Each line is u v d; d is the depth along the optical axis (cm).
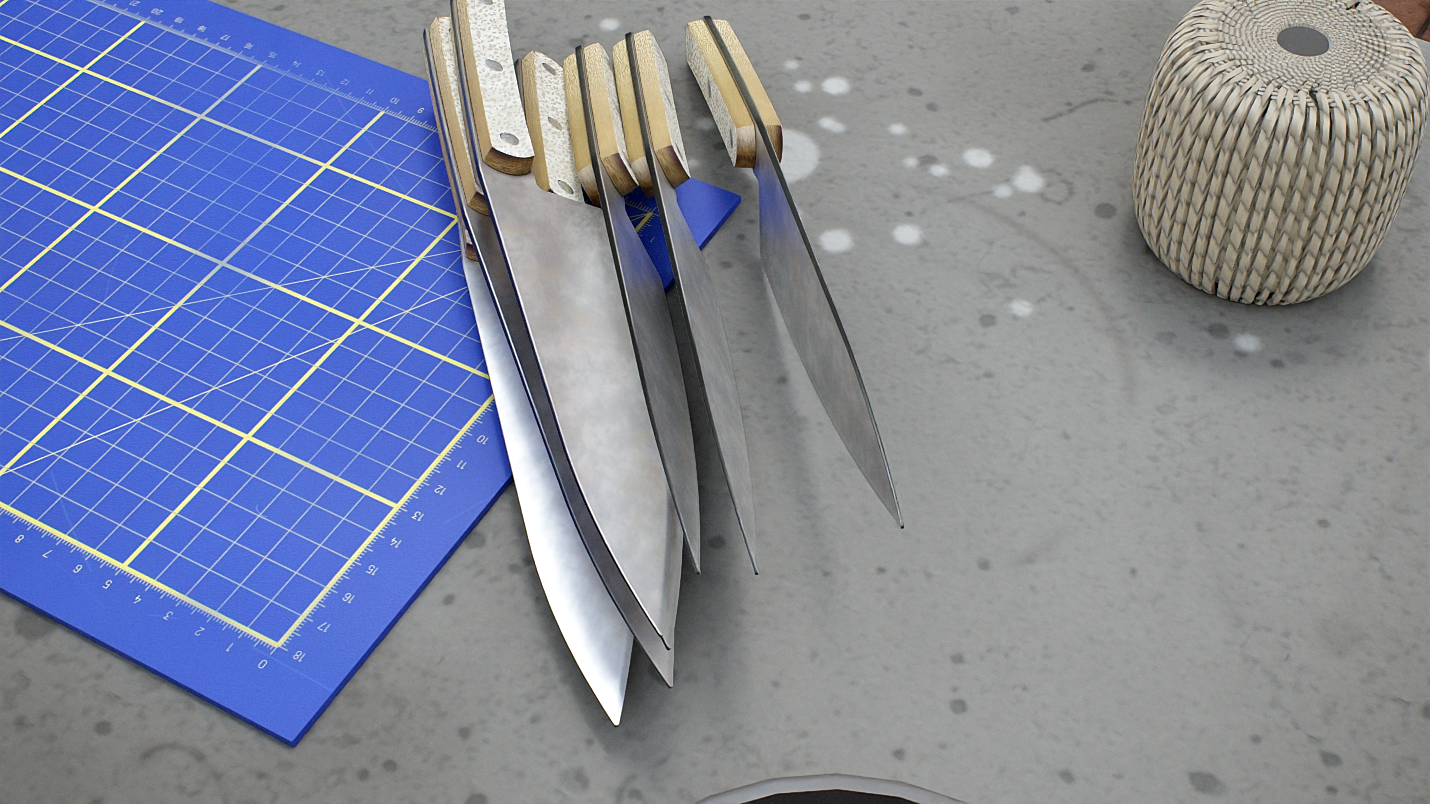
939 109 59.4
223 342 52.4
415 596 46.6
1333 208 49.7
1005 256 54.8
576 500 45.7
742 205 56.4
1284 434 50.0
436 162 57.5
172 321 53.0
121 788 43.2
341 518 48.1
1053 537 47.8
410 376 51.5
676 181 53.3
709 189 56.5
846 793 32.2
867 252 55.0
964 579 46.9
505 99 52.9
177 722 44.4
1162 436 50.0
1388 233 55.3
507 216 49.8
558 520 47.0
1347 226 50.2
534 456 48.4
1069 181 57.0
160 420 50.5
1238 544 47.6
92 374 51.7
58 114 59.3
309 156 57.8
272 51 61.3
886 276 54.3
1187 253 52.3
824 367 47.4
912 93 59.9
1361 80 48.8
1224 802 42.6
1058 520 48.1
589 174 52.4
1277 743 43.6
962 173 57.3
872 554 47.5
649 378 44.6
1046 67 60.7
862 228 55.7
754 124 53.3
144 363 51.9
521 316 49.8
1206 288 53.0
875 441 42.8
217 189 56.8
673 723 44.2
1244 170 49.4
